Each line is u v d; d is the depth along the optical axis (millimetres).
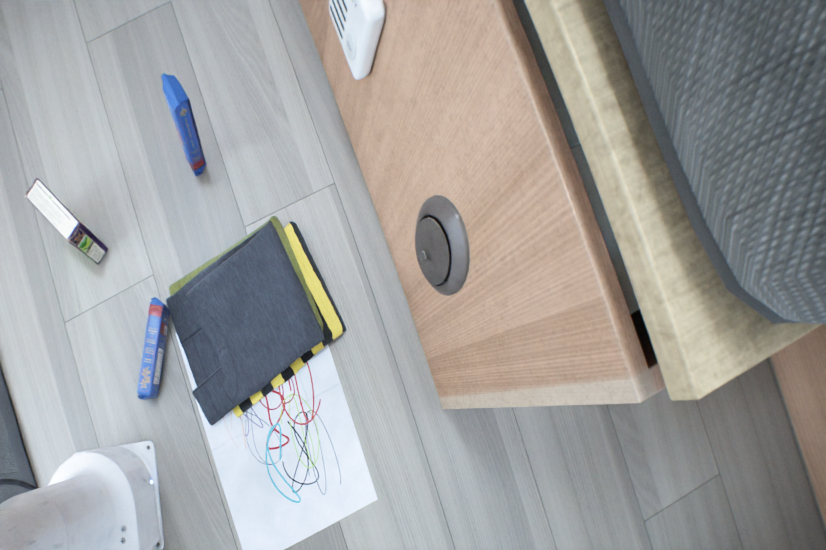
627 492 467
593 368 228
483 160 266
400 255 453
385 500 466
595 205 239
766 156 130
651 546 463
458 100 270
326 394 472
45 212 408
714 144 143
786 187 127
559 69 190
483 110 250
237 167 485
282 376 462
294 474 467
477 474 468
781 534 464
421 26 282
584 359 233
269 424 470
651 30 153
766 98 125
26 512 262
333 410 471
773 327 173
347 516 465
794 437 470
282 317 447
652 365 205
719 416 471
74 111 489
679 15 141
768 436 470
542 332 262
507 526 465
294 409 471
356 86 419
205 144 486
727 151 140
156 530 448
